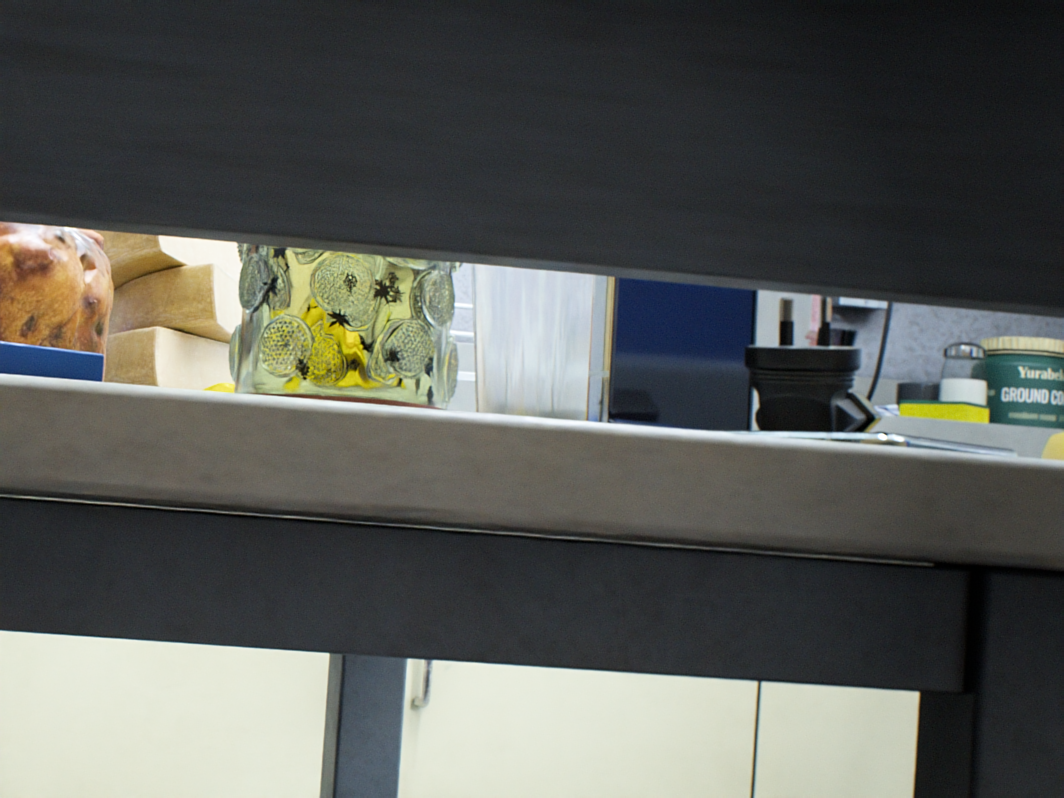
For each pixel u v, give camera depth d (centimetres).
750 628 79.8
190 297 119.4
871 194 61.8
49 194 59.1
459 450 74.0
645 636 79.3
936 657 80.6
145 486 72.7
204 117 59.7
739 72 61.5
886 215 61.8
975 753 79.9
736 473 75.0
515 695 272.0
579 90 60.9
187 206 59.5
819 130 61.7
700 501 74.9
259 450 73.2
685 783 274.0
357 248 60.9
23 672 265.2
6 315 96.6
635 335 93.4
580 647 79.1
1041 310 63.0
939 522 75.8
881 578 80.5
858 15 61.9
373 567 78.3
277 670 268.7
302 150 60.0
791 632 80.0
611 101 61.0
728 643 79.7
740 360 98.4
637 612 79.4
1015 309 63.2
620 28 61.1
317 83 60.1
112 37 59.5
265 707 268.4
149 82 59.6
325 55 60.1
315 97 60.1
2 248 96.6
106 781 265.8
